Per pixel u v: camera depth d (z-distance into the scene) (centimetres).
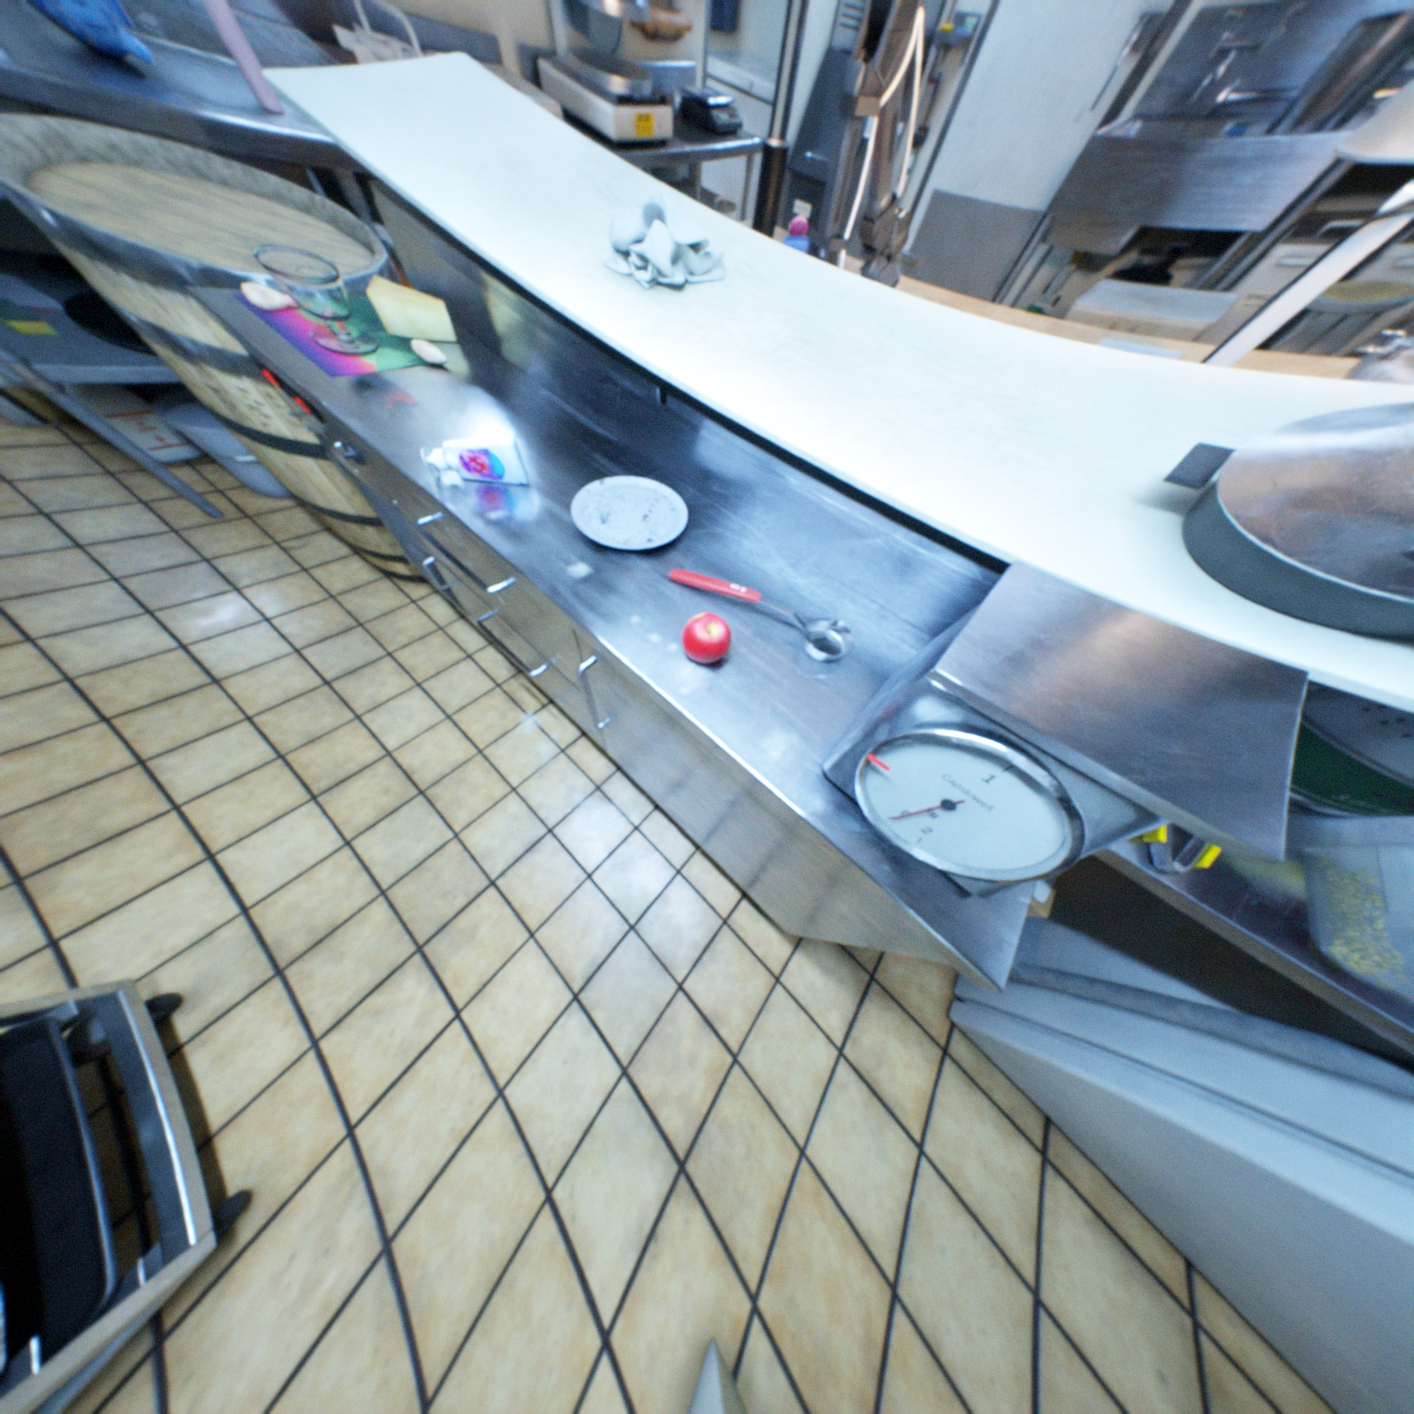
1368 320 240.2
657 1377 84.9
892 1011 111.8
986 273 361.0
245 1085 96.9
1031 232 340.8
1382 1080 57.2
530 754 138.3
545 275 77.3
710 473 76.8
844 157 101.9
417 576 169.9
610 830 127.6
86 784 124.7
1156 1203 91.9
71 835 118.3
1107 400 61.1
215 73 152.9
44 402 191.2
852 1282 91.4
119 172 119.7
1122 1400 92.4
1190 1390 94.5
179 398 177.0
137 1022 90.2
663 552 70.5
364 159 89.5
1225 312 279.5
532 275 77.1
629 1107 97.5
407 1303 86.1
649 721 70.3
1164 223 276.6
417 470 74.5
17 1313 73.2
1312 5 276.2
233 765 128.8
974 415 60.9
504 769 134.7
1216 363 75.7
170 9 168.4
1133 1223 101.9
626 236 73.0
